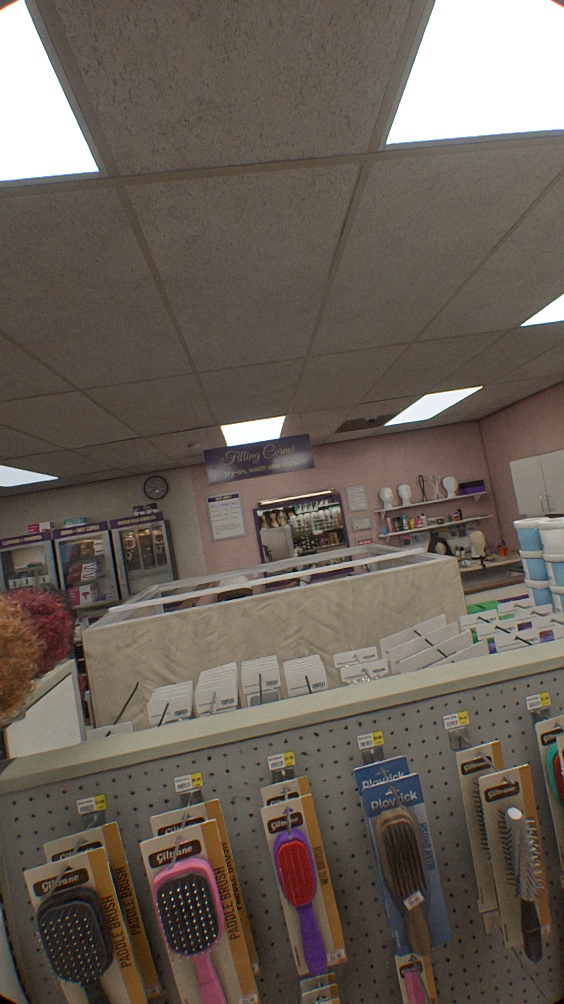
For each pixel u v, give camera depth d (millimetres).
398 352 2357
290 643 1324
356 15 679
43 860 619
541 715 689
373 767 621
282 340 1924
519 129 966
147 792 636
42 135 789
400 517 5284
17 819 623
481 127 943
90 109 755
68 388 2038
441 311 1898
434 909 588
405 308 1809
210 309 1537
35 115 749
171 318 1546
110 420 2698
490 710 689
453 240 1364
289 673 891
